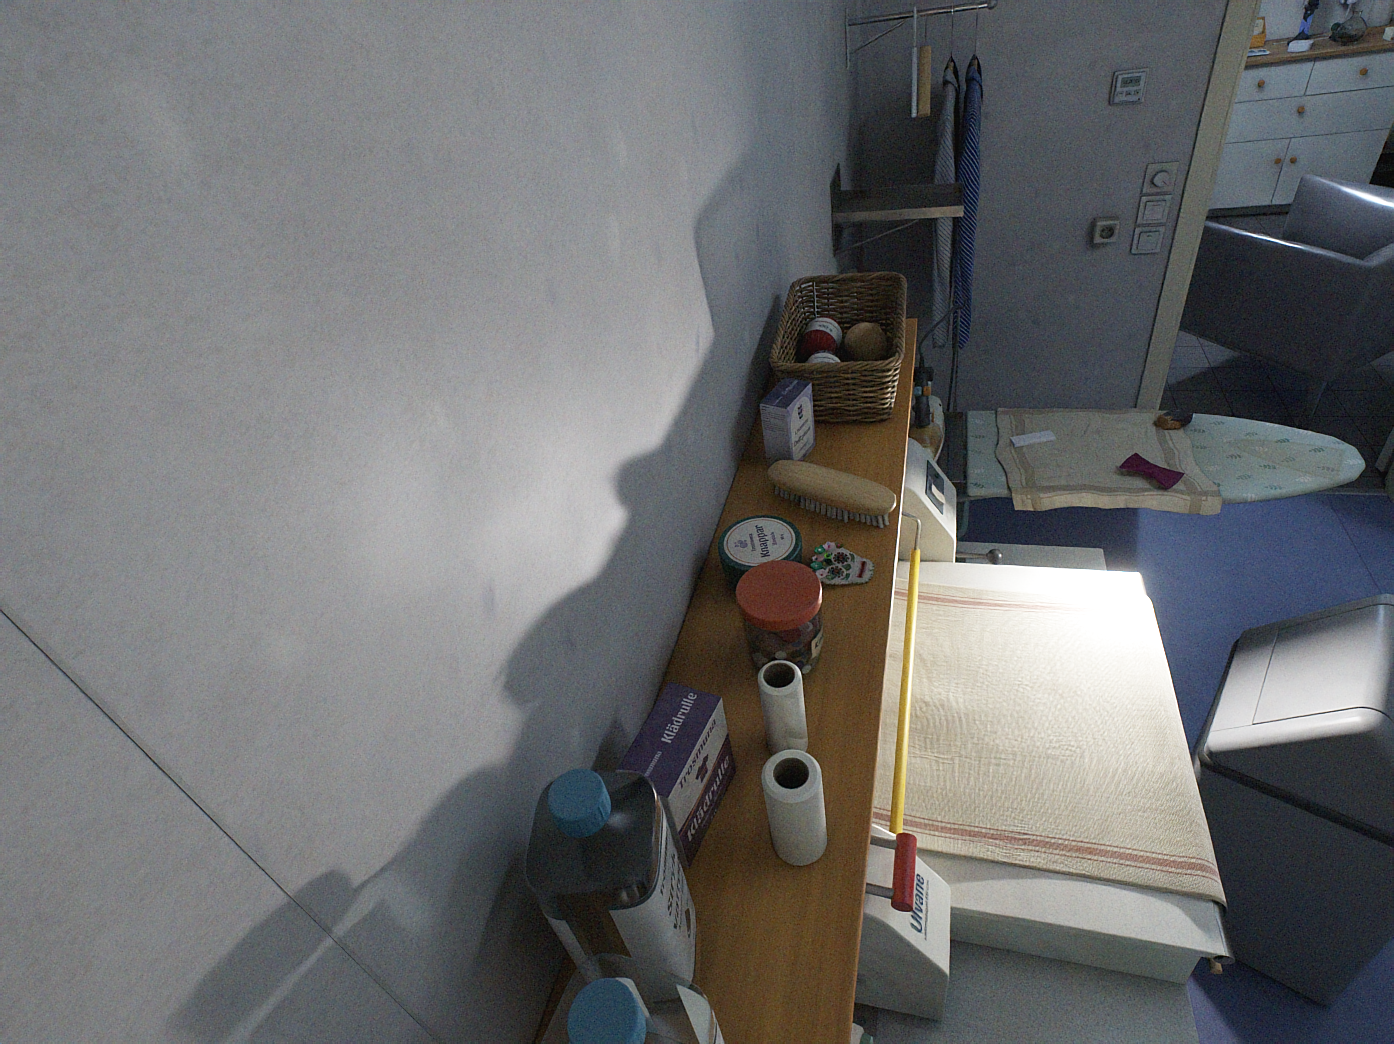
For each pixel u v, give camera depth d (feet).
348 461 1.176
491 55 1.494
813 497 3.116
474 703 1.535
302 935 1.122
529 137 1.644
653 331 2.411
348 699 1.195
